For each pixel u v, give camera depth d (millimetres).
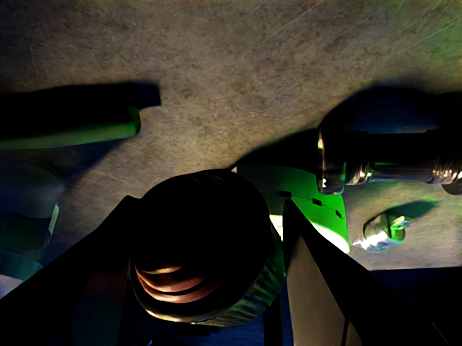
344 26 210
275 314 2166
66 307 102
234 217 148
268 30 213
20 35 223
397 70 233
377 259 476
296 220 150
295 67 234
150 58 233
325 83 244
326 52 224
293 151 303
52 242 476
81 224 430
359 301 109
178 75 243
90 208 397
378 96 251
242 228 149
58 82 252
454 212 372
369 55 225
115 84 252
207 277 144
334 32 213
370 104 257
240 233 148
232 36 217
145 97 260
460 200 353
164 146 305
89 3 204
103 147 309
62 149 314
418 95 249
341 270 121
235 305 152
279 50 224
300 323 142
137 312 1224
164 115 275
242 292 145
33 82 253
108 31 218
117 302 146
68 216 415
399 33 212
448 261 470
